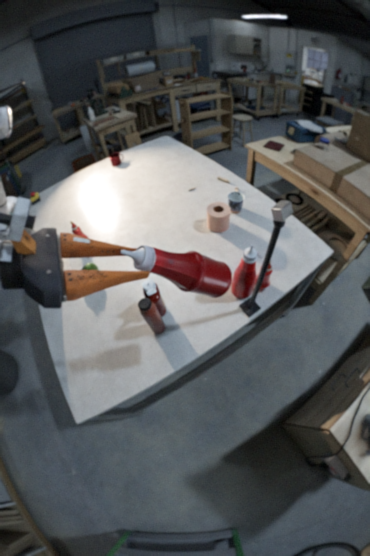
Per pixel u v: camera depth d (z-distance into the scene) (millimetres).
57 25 1983
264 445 1065
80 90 3946
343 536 425
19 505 639
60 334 795
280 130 3429
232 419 1190
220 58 3905
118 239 1047
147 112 3143
